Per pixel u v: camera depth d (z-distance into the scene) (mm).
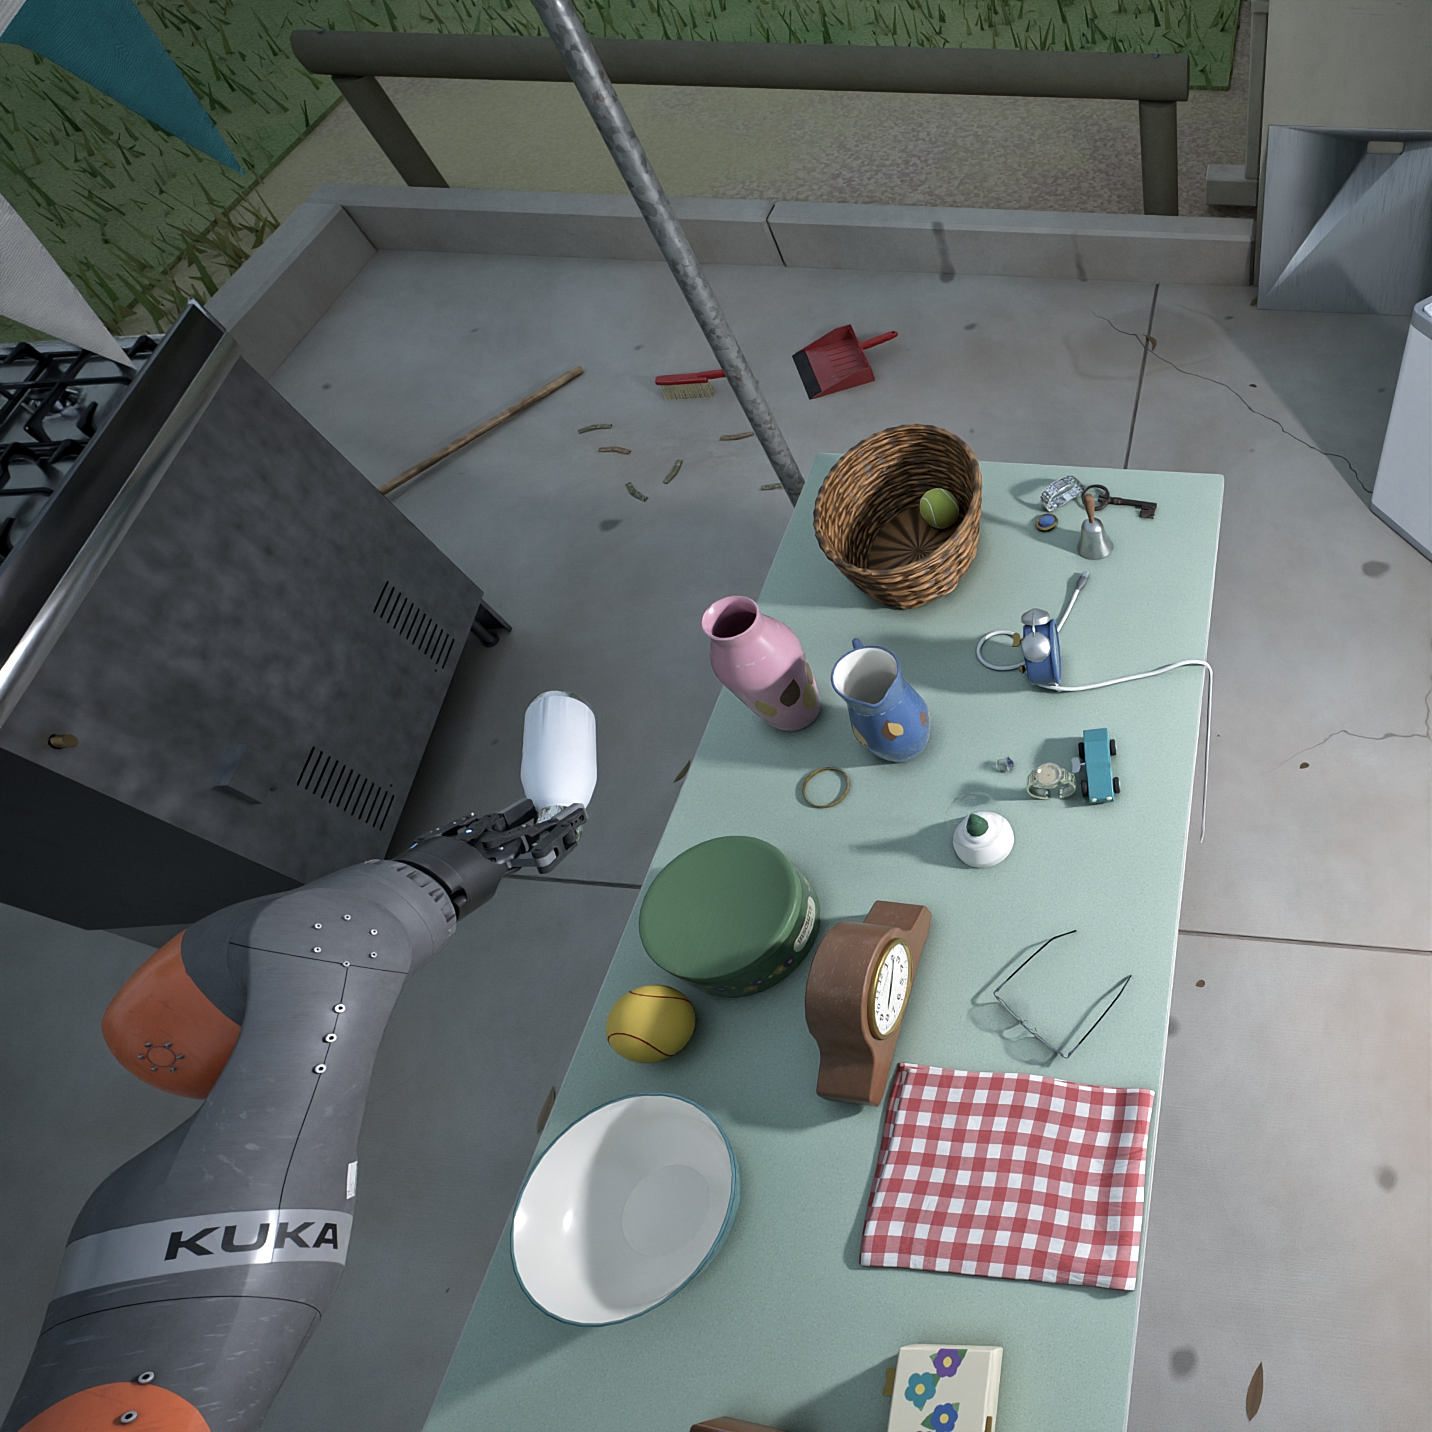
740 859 1193
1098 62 2804
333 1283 627
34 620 1371
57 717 1407
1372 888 2052
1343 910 2029
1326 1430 1579
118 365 1657
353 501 1961
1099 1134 1101
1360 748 2226
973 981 1198
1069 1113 1111
